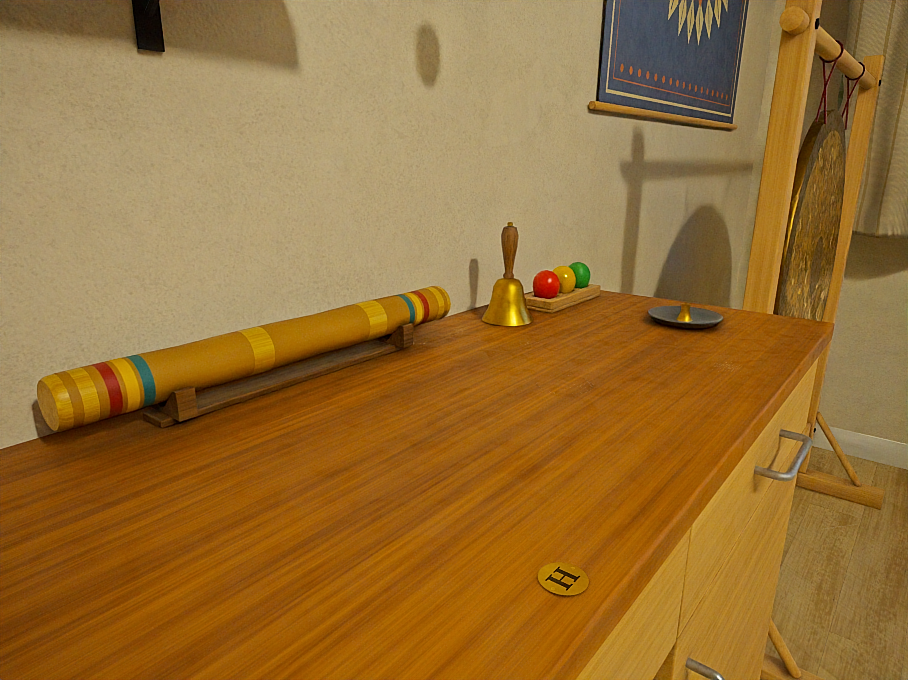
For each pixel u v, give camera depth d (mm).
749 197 2294
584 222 1303
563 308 1030
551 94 1112
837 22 2016
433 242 930
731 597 735
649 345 830
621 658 426
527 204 1116
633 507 442
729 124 1899
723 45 1744
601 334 881
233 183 657
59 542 398
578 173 1244
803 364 768
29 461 504
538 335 875
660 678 572
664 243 1696
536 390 665
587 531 413
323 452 522
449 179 933
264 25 652
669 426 577
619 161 1381
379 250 845
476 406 621
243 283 688
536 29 1039
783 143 1023
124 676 295
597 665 388
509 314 923
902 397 2132
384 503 445
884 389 2160
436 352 795
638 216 1521
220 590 355
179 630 324
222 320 676
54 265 538
